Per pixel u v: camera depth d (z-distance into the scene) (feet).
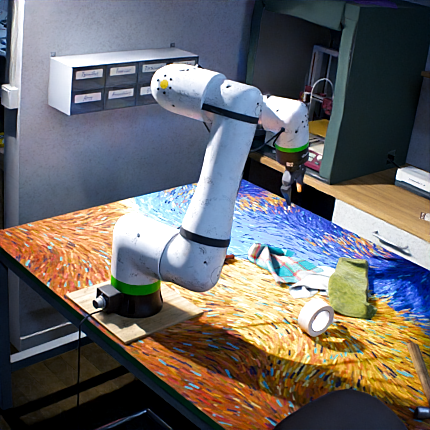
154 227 6.060
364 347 6.312
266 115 6.994
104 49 8.586
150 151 9.719
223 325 6.399
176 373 5.686
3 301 7.694
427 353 6.316
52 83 8.171
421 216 8.775
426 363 6.169
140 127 9.441
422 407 5.426
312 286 7.136
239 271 7.337
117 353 6.053
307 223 8.597
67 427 8.267
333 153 9.189
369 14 8.594
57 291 6.581
